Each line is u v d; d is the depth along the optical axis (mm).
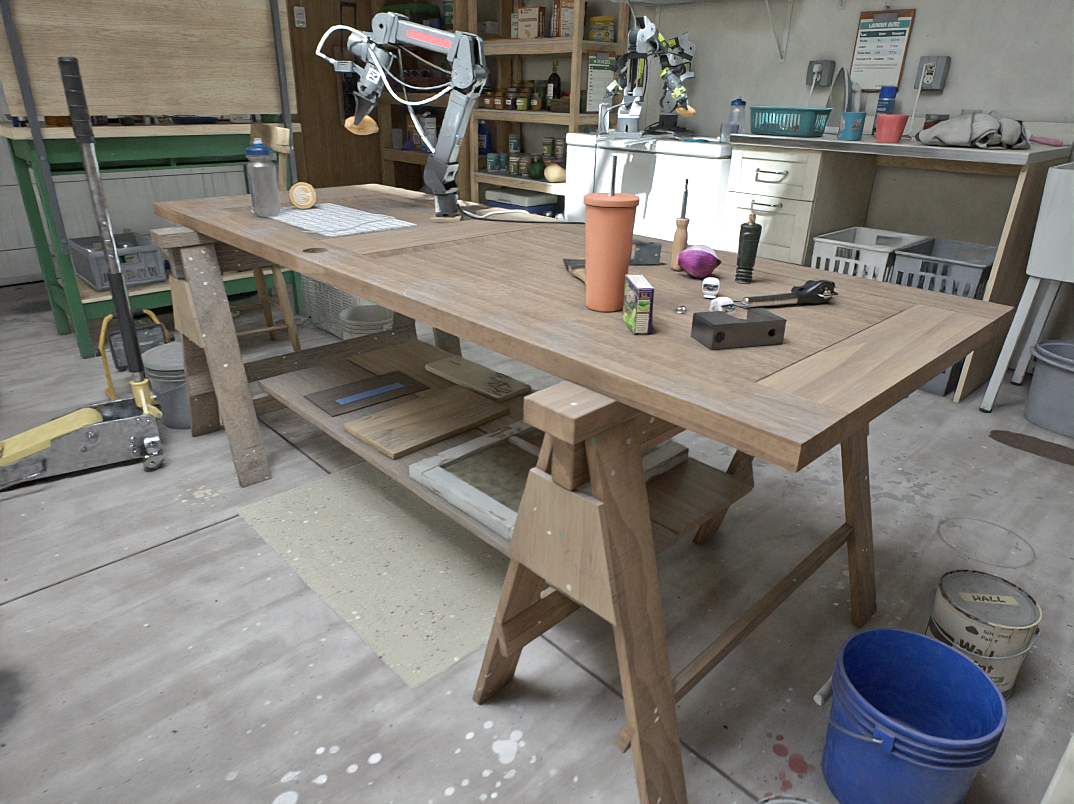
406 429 1751
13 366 2809
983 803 1145
